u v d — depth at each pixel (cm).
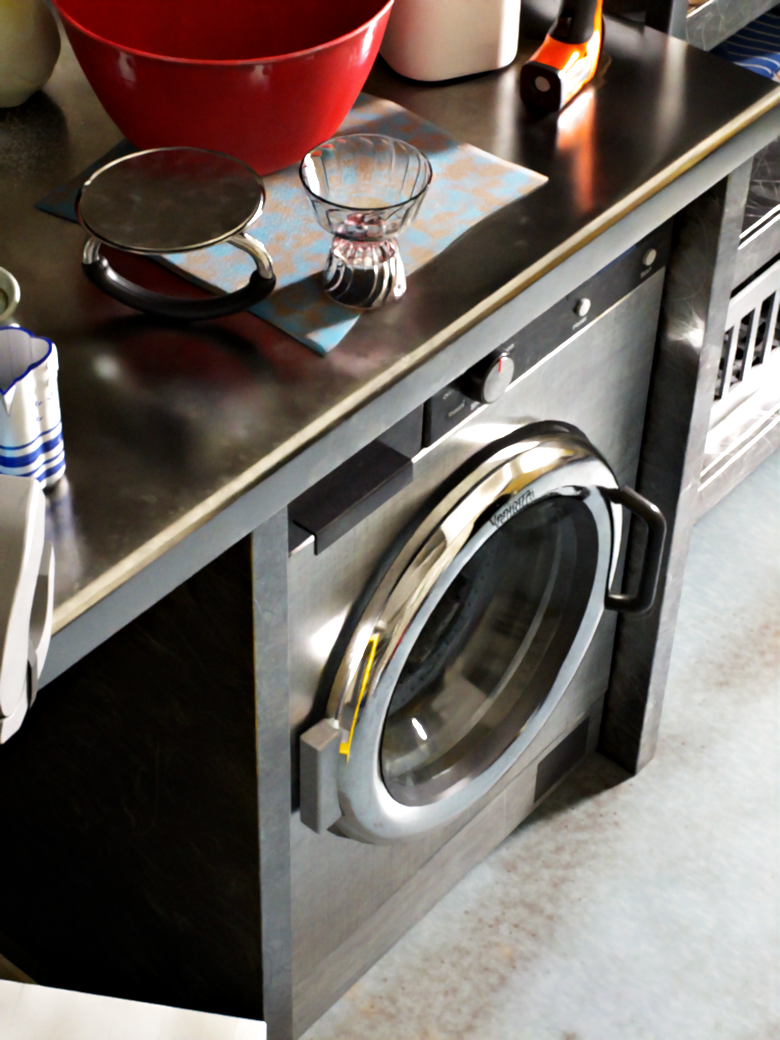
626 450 214.8
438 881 228.7
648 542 208.9
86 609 137.9
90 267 157.5
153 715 179.8
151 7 180.3
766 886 236.7
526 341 185.4
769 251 240.9
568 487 196.3
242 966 193.6
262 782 174.1
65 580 138.8
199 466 147.5
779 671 261.3
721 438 269.2
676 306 204.7
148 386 153.9
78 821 201.1
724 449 267.6
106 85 164.8
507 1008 223.8
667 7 195.8
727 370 265.7
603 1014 223.6
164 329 159.0
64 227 168.4
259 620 161.5
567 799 245.2
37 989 121.2
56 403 141.5
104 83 164.8
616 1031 222.1
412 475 174.5
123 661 178.3
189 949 199.3
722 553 276.8
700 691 258.5
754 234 235.8
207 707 172.7
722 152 182.4
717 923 232.8
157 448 148.9
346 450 155.0
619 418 209.7
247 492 146.9
